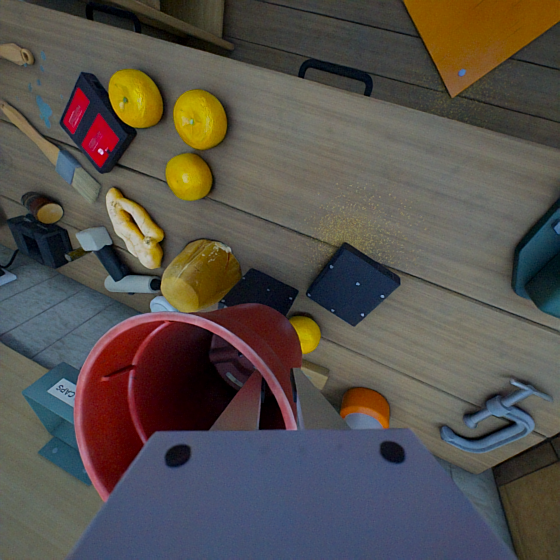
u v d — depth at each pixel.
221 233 0.443
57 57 0.387
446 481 0.057
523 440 0.438
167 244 0.502
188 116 0.314
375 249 0.364
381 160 0.308
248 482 0.057
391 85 0.941
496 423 0.440
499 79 0.841
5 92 0.455
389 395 0.496
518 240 0.300
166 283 0.406
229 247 0.451
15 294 0.624
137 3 0.650
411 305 0.387
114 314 0.641
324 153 0.325
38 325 0.574
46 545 0.330
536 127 0.866
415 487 0.056
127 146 0.417
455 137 0.274
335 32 0.923
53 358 0.525
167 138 0.390
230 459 0.063
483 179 0.283
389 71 0.924
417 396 0.472
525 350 0.361
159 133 0.391
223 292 0.445
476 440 0.468
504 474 0.512
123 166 0.449
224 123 0.324
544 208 0.277
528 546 0.424
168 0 0.952
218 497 0.053
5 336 0.538
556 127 0.850
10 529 0.333
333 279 0.385
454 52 0.838
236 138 0.354
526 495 0.458
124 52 0.349
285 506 0.051
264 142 0.344
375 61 0.924
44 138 0.473
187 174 0.356
